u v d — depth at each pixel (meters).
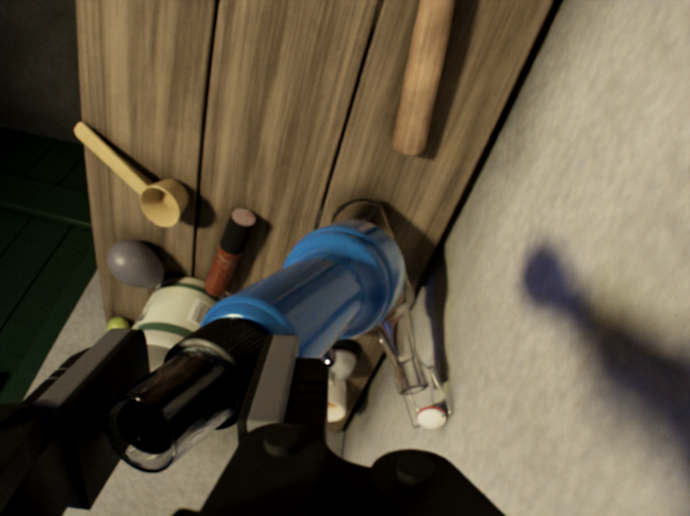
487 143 0.560
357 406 0.930
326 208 0.600
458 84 0.480
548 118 0.411
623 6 0.317
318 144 0.543
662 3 0.272
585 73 0.358
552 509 0.271
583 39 0.371
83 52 0.487
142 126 0.545
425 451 0.071
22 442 0.067
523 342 0.366
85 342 0.977
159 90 0.513
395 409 0.668
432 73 0.445
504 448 0.350
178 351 0.111
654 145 0.260
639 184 0.268
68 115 1.487
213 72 0.495
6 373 0.961
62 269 1.182
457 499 0.061
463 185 0.559
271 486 0.063
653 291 0.237
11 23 1.284
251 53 0.478
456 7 0.429
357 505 0.066
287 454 0.069
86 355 0.097
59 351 0.947
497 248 0.462
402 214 0.595
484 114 0.498
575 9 0.394
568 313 0.315
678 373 0.207
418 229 0.608
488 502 0.060
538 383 0.329
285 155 0.556
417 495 0.062
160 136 0.552
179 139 0.553
